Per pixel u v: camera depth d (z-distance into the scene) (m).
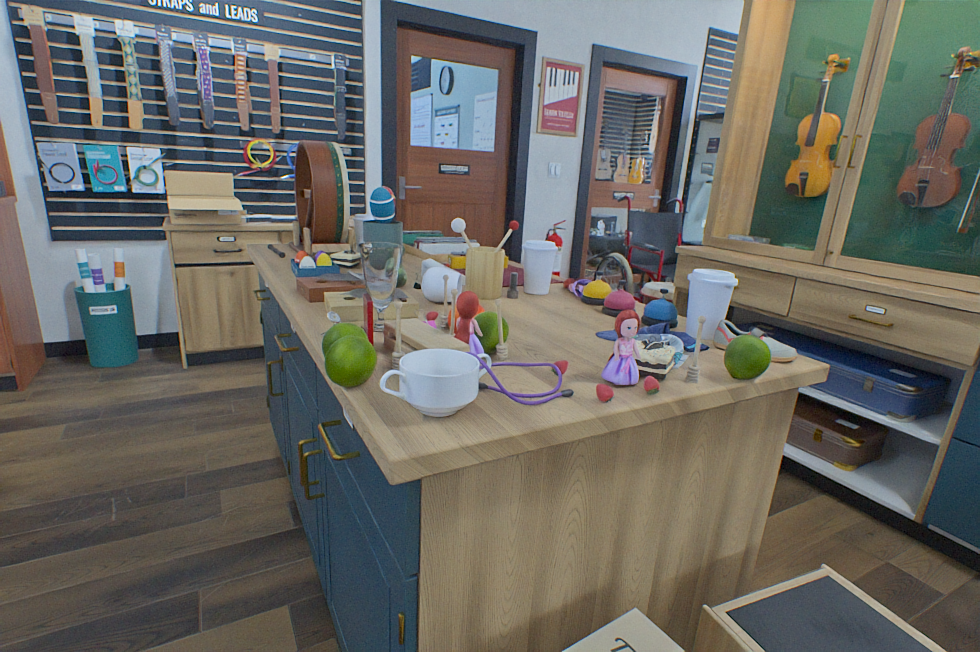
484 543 0.719
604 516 0.829
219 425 2.340
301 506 1.537
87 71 2.647
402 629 0.697
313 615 1.386
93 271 2.727
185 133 2.996
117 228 2.972
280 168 3.270
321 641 1.312
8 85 2.597
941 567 1.705
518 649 0.822
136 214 2.996
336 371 0.715
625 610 0.935
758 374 0.848
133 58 2.695
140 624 1.331
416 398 0.648
